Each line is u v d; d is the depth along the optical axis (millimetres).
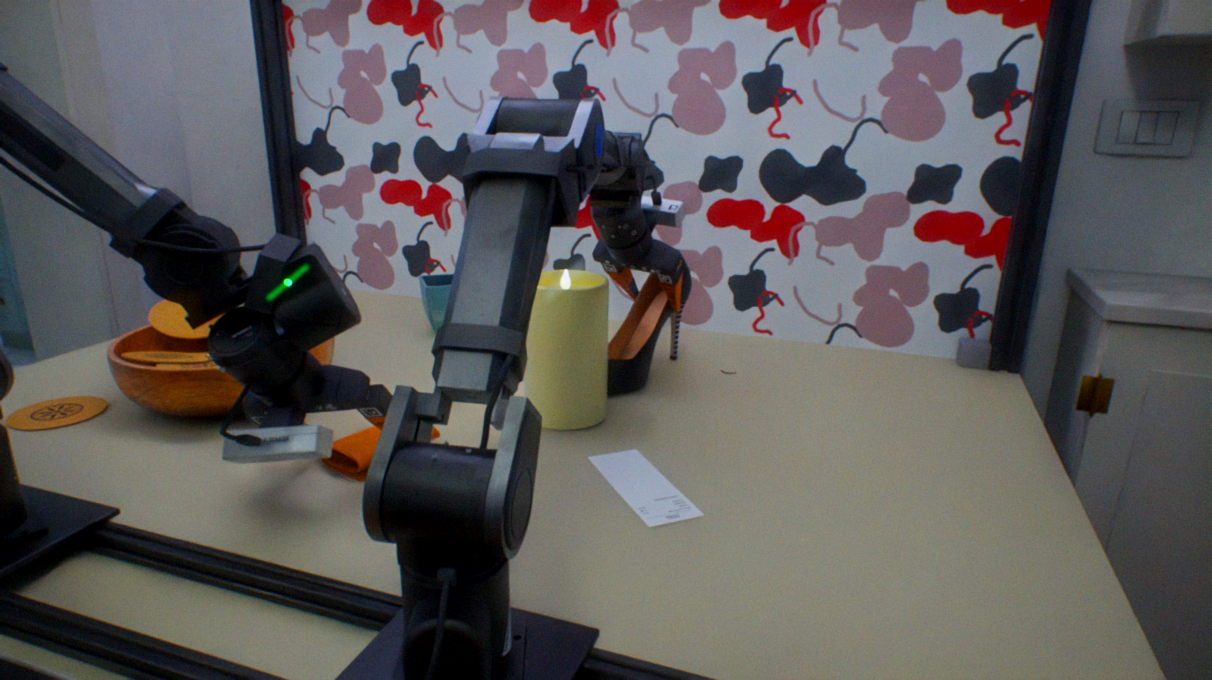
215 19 1594
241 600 588
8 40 1448
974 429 915
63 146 542
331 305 616
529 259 484
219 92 1642
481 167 499
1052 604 599
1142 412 1014
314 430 646
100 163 556
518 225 484
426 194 1399
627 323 1083
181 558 607
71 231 1534
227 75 1623
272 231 1698
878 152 1121
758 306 1245
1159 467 1025
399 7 1315
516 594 600
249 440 638
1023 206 1042
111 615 570
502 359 456
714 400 990
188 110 1683
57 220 1539
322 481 769
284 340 617
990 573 636
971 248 1114
